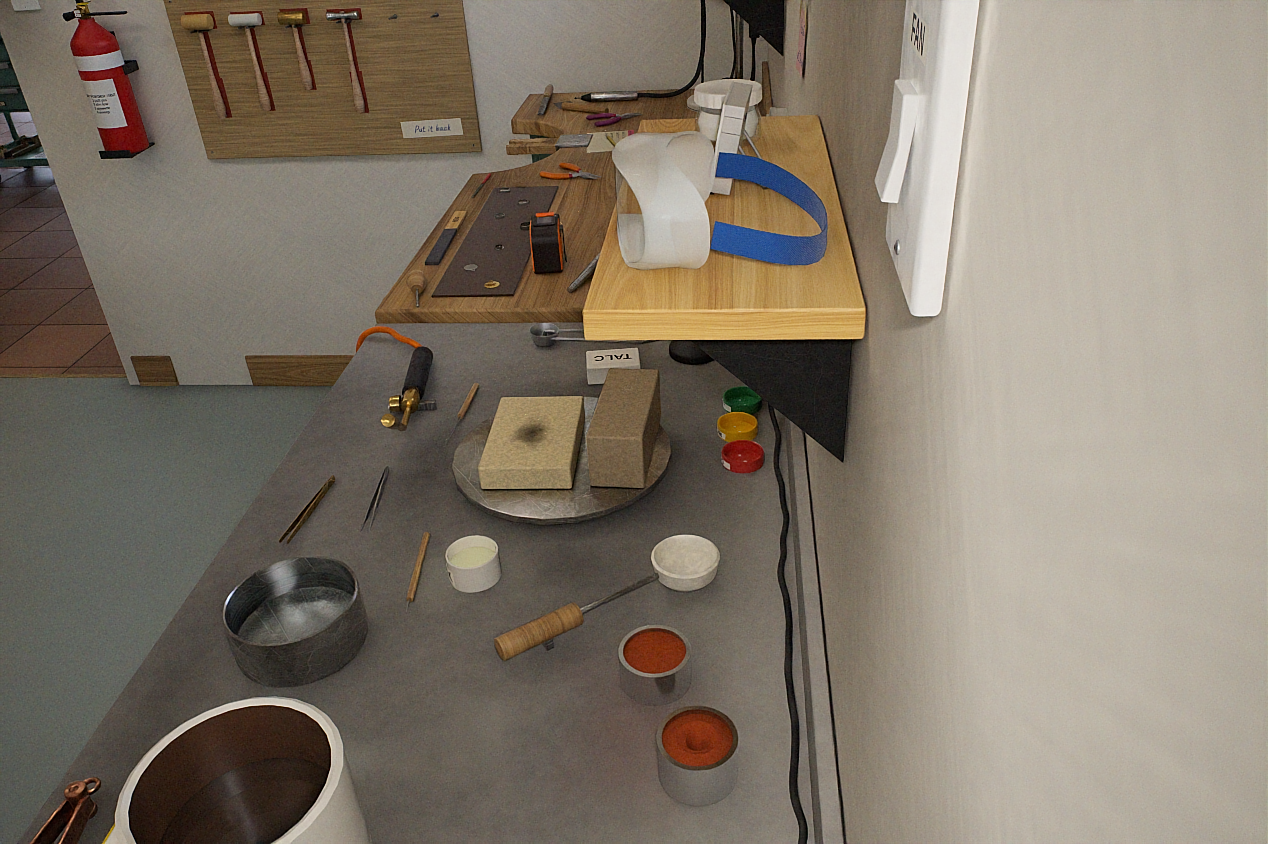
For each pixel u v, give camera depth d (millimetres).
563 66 2619
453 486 1126
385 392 1319
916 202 337
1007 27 272
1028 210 252
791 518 1042
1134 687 183
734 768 746
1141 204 181
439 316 1488
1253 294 142
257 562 1028
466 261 1627
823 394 642
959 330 329
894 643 461
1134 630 183
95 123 2828
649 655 845
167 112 2790
